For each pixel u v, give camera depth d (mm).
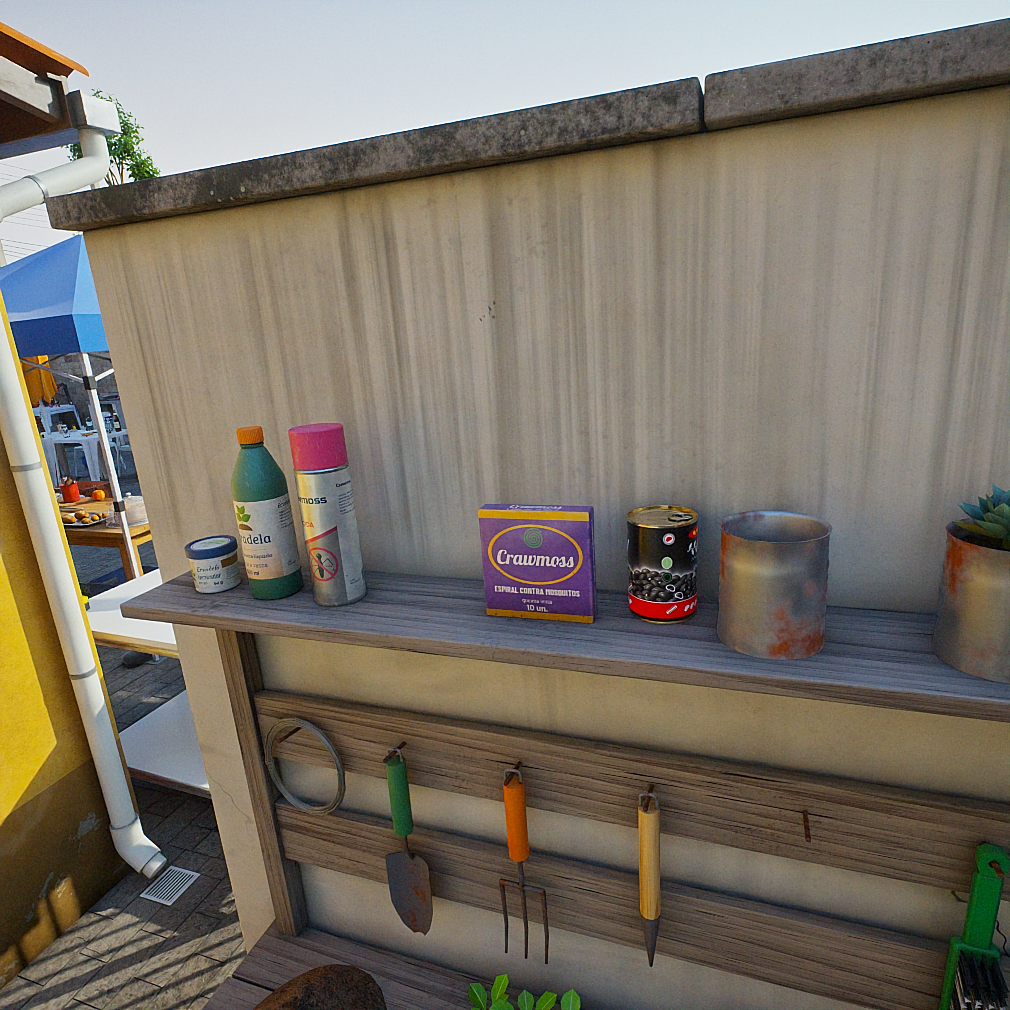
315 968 1102
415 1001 1042
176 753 2743
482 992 967
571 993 951
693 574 708
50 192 2023
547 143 670
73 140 2252
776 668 613
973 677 576
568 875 928
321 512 785
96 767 2271
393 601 823
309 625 775
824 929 815
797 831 790
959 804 720
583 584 716
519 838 889
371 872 1066
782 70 587
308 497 782
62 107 2083
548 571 723
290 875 1143
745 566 620
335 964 1110
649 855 823
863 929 808
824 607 634
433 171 737
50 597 2096
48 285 4011
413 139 714
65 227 913
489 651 698
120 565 5852
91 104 2108
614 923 925
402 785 938
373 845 1046
